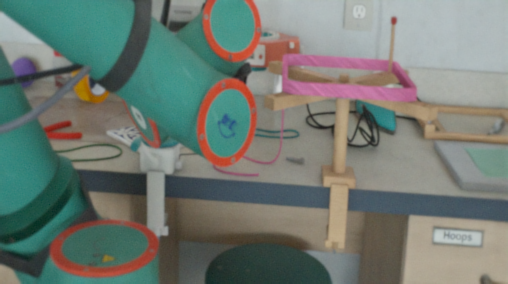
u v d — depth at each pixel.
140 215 1.301
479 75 1.676
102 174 1.175
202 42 0.805
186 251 1.869
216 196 1.170
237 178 1.171
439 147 1.346
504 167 1.249
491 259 1.189
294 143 1.369
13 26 1.765
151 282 0.677
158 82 0.652
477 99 1.689
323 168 1.187
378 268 1.489
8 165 0.709
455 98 1.692
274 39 1.502
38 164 0.732
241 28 0.818
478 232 1.178
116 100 1.612
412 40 1.706
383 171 1.239
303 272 1.536
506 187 1.164
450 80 1.683
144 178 1.172
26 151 0.719
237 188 1.165
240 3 0.823
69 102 1.569
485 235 1.180
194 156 1.266
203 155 0.698
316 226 1.754
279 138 1.395
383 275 1.418
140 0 0.644
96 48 0.609
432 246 1.191
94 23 0.598
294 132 1.439
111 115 1.487
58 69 0.616
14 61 1.662
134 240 0.702
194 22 0.824
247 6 0.826
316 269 1.550
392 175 1.222
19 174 0.717
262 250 1.626
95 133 1.362
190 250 1.868
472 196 1.145
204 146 0.691
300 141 1.383
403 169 1.254
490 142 1.434
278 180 1.171
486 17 1.682
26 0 0.563
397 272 1.260
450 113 1.647
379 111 1.489
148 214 1.177
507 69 1.706
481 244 1.182
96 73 0.630
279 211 1.752
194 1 1.721
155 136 0.787
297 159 1.256
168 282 1.685
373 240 1.582
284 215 1.754
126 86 0.643
